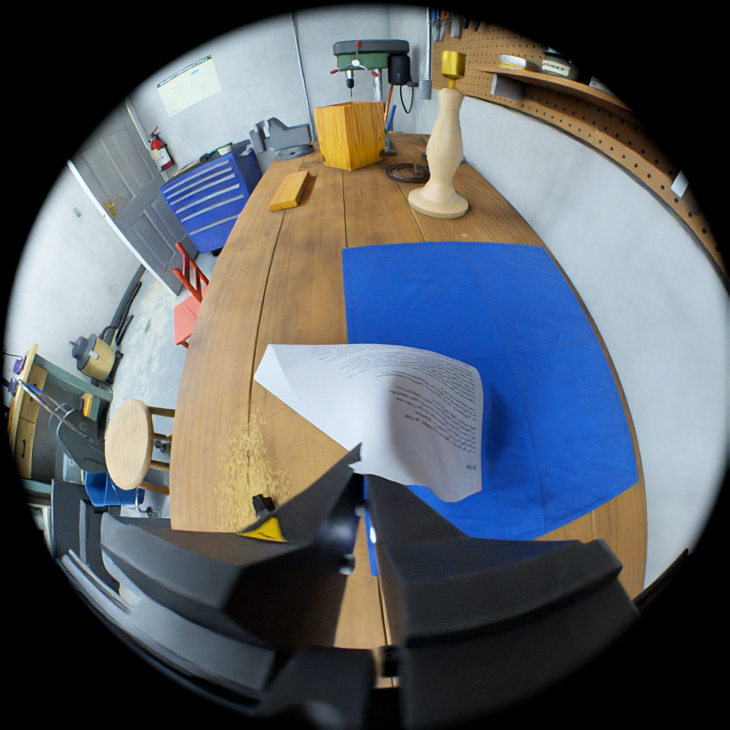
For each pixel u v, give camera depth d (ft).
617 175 0.491
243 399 0.874
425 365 0.582
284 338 0.977
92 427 2.068
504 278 1.060
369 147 1.588
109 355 4.224
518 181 1.258
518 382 0.834
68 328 3.244
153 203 3.828
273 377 0.881
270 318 1.027
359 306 1.014
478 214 1.319
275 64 2.151
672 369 0.496
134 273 5.916
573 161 0.709
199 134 3.226
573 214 0.900
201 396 0.889
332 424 0.366
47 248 1.889
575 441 0.721
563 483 0.664
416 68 1.776
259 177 4.754
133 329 5.125
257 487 0.733
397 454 0.236
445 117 0.781
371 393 0.335
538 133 0.828
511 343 0.904
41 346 2.268
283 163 2.003
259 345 0.971
